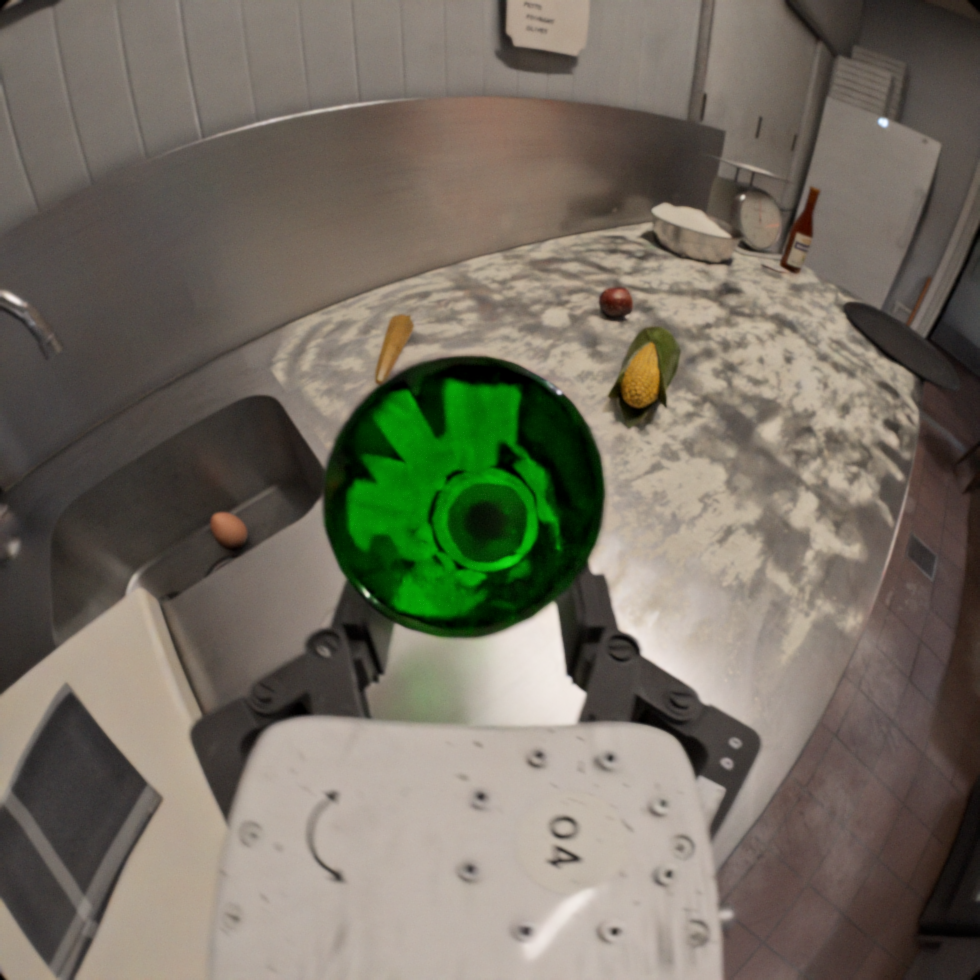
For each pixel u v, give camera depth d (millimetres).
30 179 226
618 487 375
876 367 556
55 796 150
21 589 282
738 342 556
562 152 665
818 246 1585
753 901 657
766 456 403
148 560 479
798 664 263
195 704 237
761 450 409
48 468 396
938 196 1198
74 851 130
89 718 193
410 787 70
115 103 244
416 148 513
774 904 636
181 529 496
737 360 521
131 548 451
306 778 71
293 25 307
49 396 371
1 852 103
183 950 113
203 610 292
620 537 341
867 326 670
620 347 525
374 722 86
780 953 531
